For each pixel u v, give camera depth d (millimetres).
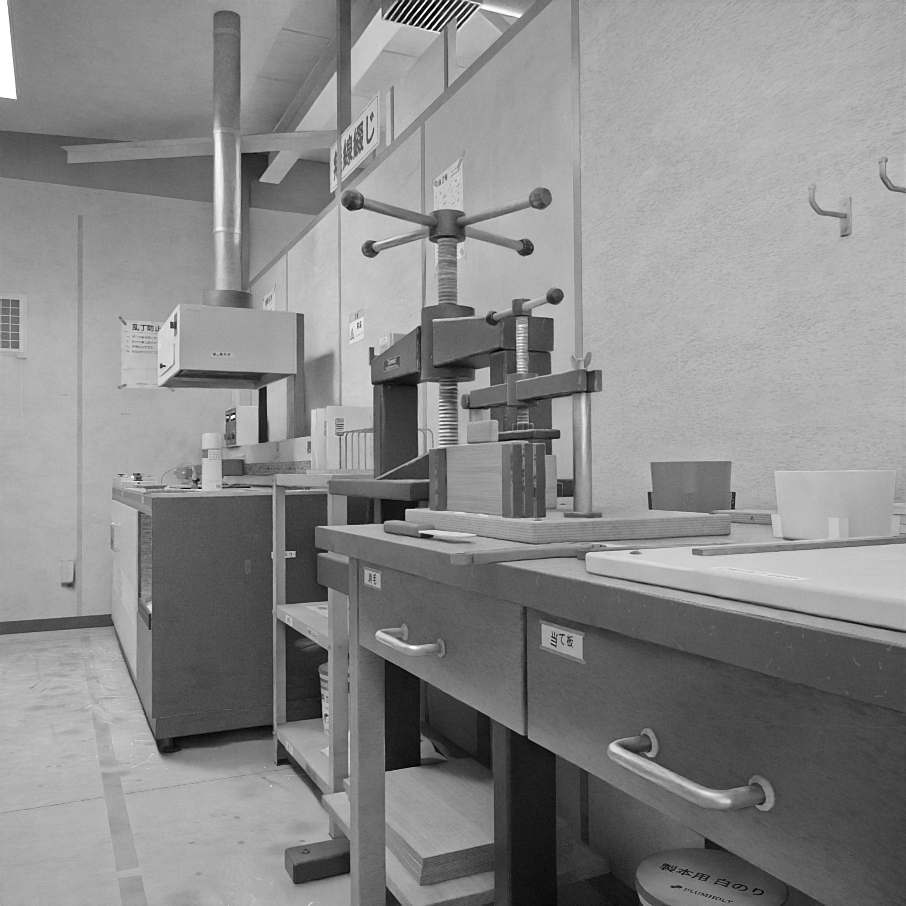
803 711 476
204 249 5475
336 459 2537
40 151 5088
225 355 3474
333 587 1852
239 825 2248
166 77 4464
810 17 1360
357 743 1175
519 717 767
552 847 1505
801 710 478
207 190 5491
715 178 1555
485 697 827
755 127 1466
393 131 3158
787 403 1401
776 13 1424
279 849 2104
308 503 3012
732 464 1514
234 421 4706
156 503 2798
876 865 434
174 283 5392
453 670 894
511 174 2249
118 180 5267
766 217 1443
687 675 564
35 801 2424
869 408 1260
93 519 5161
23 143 5050
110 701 3479
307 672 2995
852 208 1287
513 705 777
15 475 4990
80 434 5140
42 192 5087
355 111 5002
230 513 2897
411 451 2080
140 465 5281
